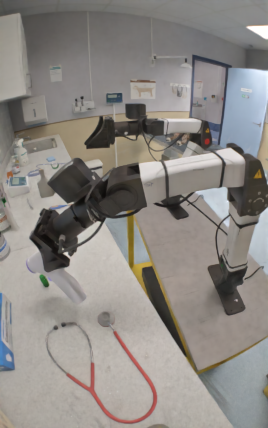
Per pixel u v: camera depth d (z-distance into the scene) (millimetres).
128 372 360
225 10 1262
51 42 1646
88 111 2381
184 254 701
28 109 1873
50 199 997
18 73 987
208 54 2469
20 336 415
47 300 522
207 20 1687
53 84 1982
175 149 1781
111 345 419
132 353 401
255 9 1019
